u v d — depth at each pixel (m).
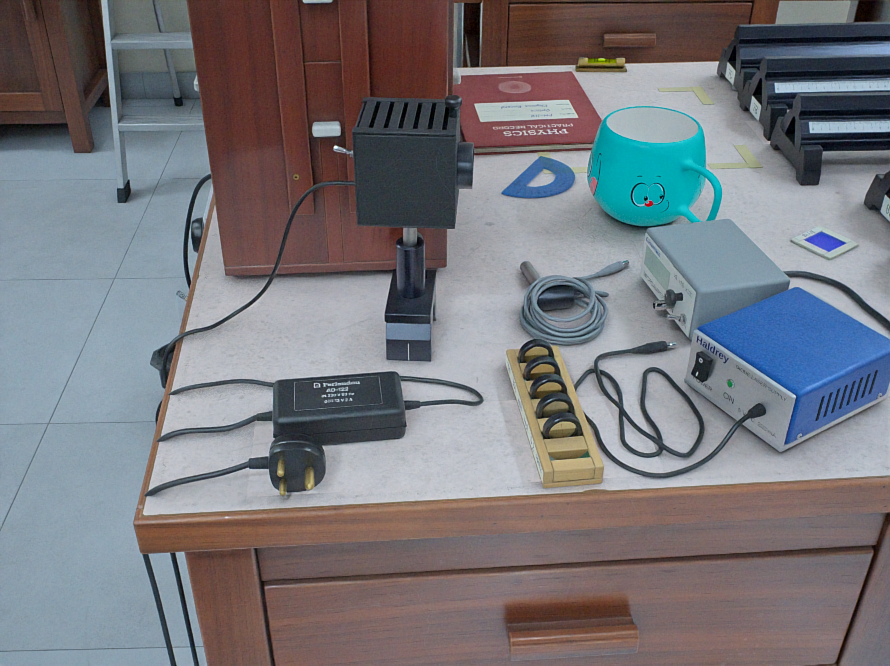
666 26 2.157
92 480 2.045
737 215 1.124
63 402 2.252
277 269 0.906
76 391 2.285
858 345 0.811
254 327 0.939
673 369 0.888
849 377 0.788
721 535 0.835
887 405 0.847
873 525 0.843
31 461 2.093
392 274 0.919
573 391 0.832
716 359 0.818
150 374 2.339
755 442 0.808
